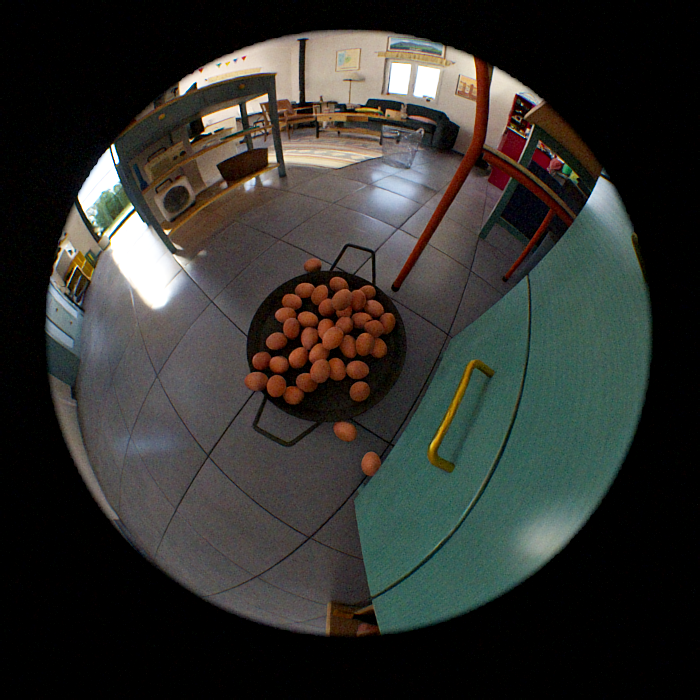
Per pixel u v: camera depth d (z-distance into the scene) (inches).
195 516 8.84
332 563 8.64
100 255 35.60
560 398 2.39
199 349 17.26
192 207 24.13
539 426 2.67
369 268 22.37
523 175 4.90
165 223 22.91
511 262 26.25
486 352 7.97
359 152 47.25
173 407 14.27
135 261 24.71
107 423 9.66
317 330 17.66
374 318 19.48
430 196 33.23
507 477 2.59
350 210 27.87
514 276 24.62
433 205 31.23
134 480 7.55
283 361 15.49
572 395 1.99
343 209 27.95
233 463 12.93
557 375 2.84
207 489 11.08
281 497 12.07
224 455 13.13
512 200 25.09
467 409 6.80
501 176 46.28
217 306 19.61
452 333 19.31
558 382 2.70
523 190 20.65
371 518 6.38
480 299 21.59
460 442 5.71
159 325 18.10
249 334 17.02
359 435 14.99
